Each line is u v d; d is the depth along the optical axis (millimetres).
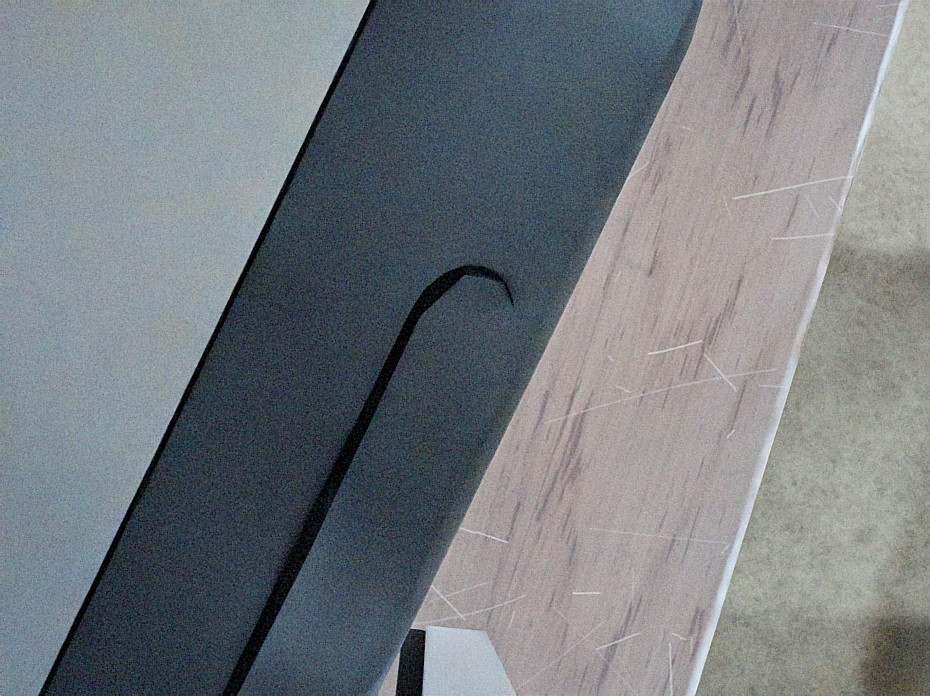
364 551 89
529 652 297
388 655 97
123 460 81
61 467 80
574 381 304
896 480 1054
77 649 82
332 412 85
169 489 82
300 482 86
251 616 87
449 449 91
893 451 1057
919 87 1094
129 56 79
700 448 304
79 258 79
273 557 86
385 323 85
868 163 1084
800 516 1048
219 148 80
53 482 80
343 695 93
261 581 87
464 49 84
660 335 307
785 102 315
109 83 79
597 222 96
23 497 80
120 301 80
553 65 88
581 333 306
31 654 81
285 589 87
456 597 297
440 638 109
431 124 84
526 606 298
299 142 80
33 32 78
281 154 80
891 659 1038
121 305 80
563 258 94
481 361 91
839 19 318
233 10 80
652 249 309
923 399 1063
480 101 85
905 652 1039
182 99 79
